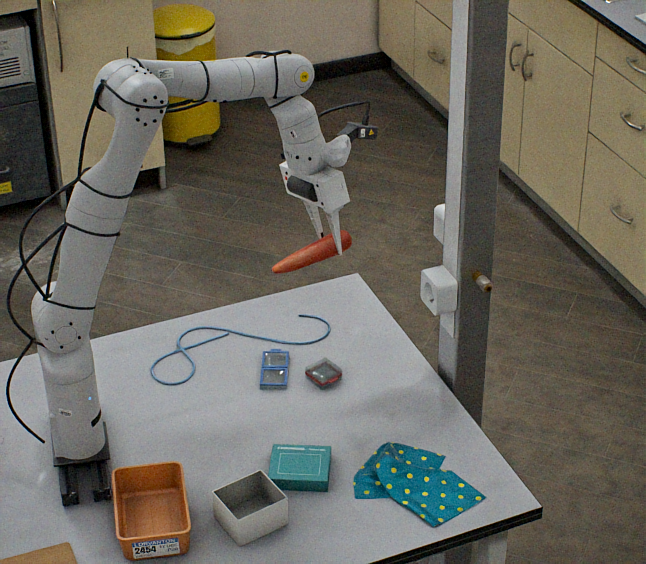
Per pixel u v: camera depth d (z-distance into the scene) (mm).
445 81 5174
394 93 5572
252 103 5513
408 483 2420
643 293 4201
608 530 3513
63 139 4677
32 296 4416
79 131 4686
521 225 4735
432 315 4306
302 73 2290
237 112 5450
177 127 5169
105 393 2655
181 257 4594
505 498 2401
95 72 4593
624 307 4328
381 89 5603
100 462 2443
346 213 4811
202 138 5184
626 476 3681
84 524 2357
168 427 2570
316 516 2371
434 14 5123
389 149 5186
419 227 4730
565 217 4555
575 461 3736
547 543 3480
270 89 2275
